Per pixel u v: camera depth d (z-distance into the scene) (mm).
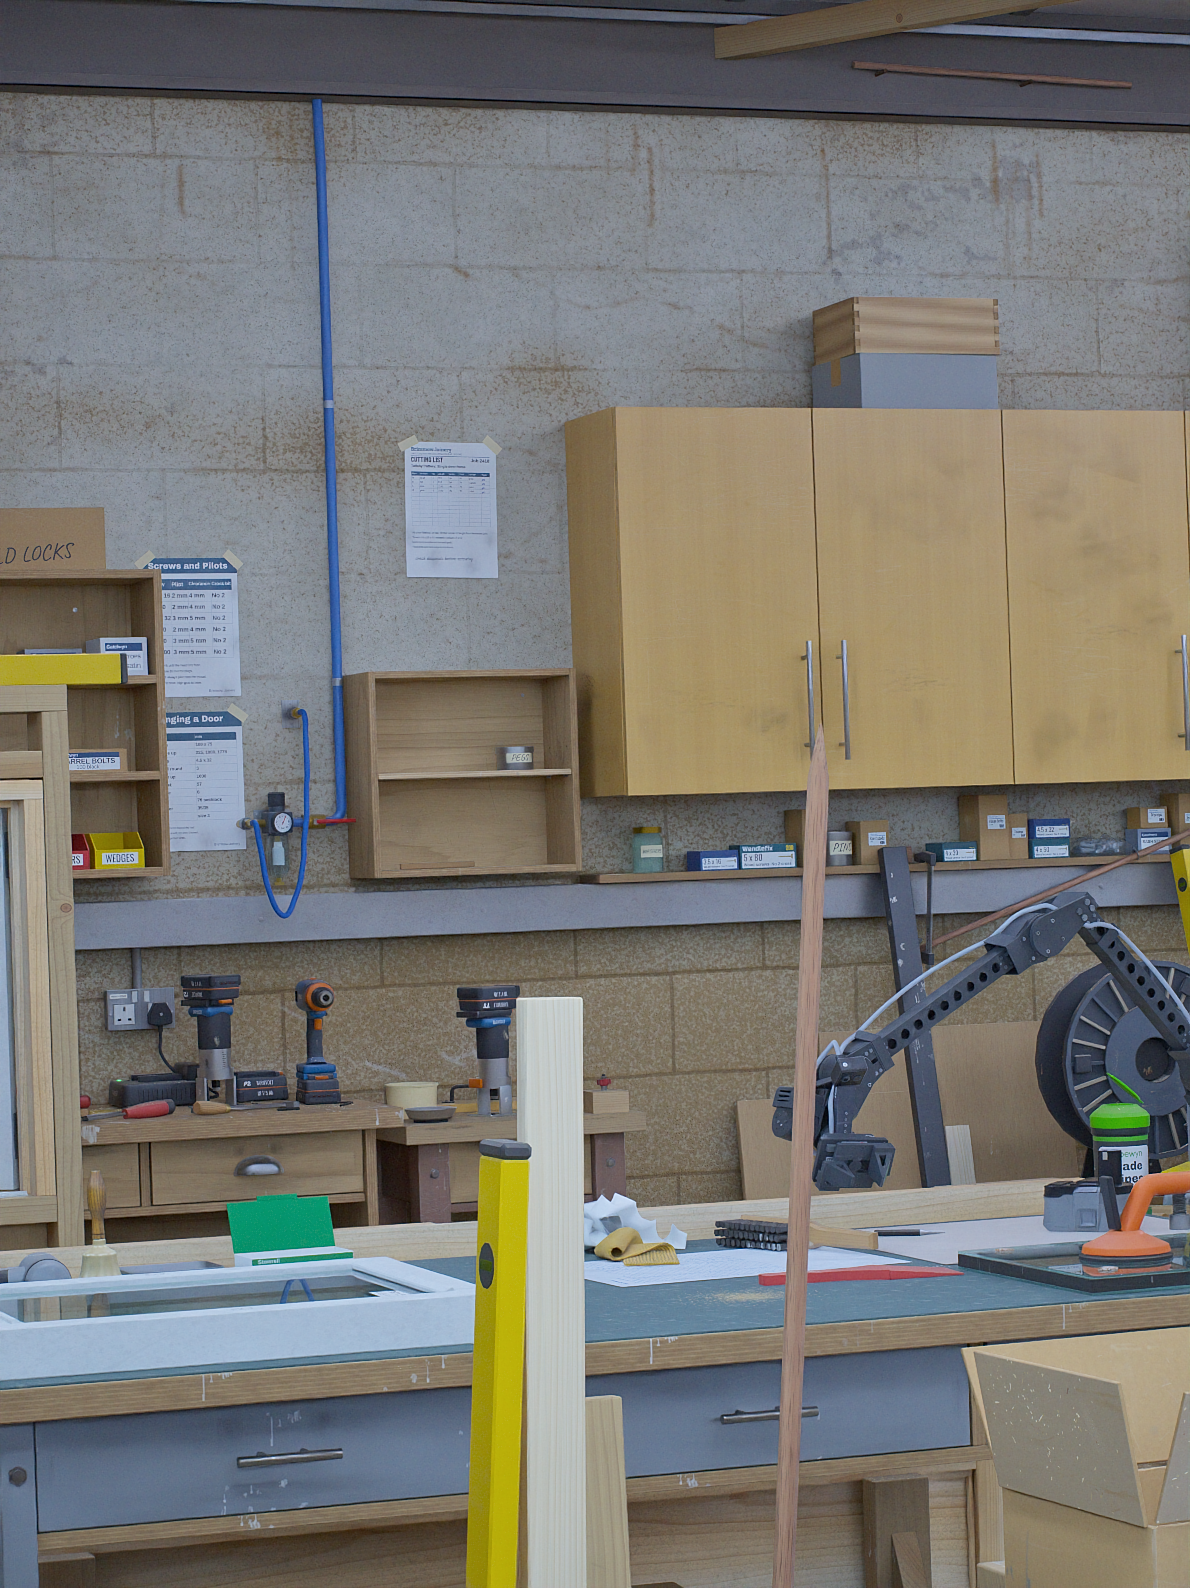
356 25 8508
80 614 8266
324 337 8417
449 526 8559
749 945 8787
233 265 8406
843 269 8901
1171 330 9188
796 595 8496
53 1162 6561
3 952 6632
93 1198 5076
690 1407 4543
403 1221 8385
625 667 8356
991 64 9036
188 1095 8126
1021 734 8676
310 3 8399
